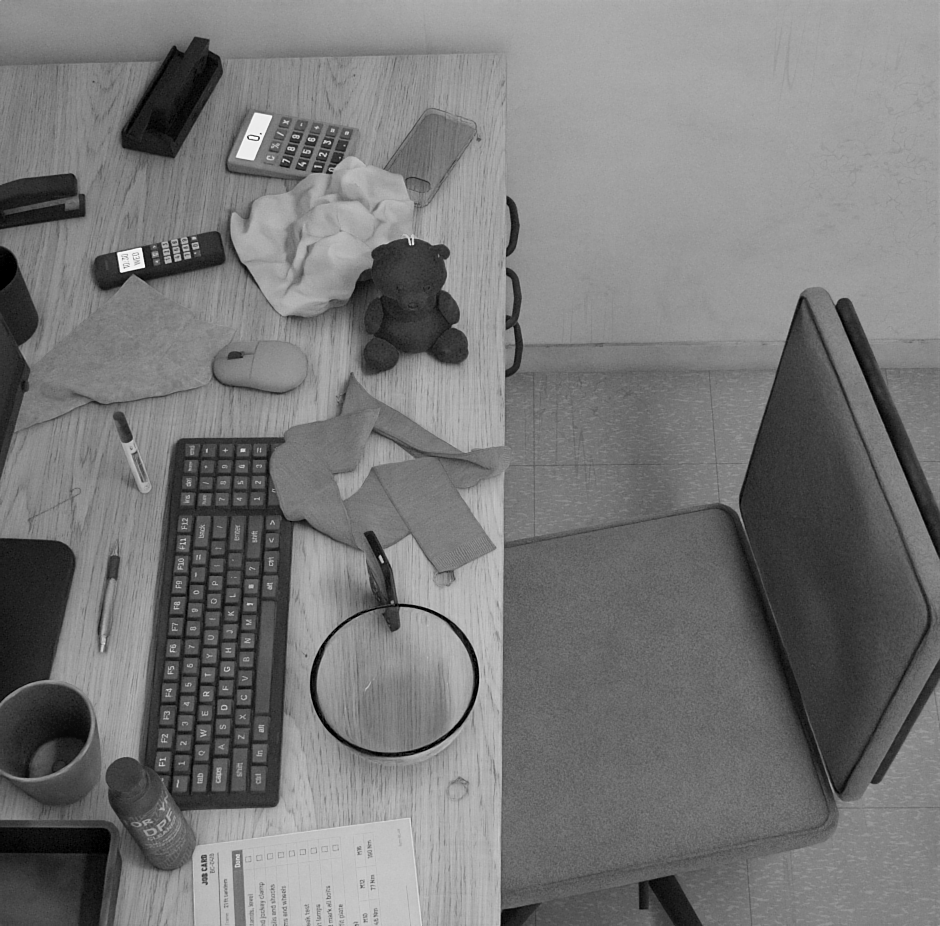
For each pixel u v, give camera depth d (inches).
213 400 76.24
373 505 72.43
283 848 63.84
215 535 71.04
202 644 68.35
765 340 109.98
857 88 91.55
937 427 108.80
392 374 76.61
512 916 88.23
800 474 72.95
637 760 76.65
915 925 90.40
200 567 70.42
